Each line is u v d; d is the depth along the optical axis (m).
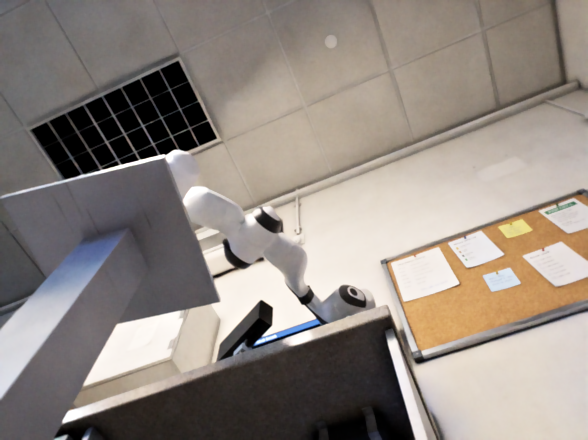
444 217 2.059
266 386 0.982
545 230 1.672
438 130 2.963
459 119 2.932
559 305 1.347
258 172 3.078
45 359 0.554
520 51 2.751
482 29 2.699
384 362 0.955
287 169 3.071
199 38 2.697
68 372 0.590
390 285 1.749
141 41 2.700
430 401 1.257
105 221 0.846
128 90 2.825
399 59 2.763
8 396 0.486
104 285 0.721
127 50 2.722
